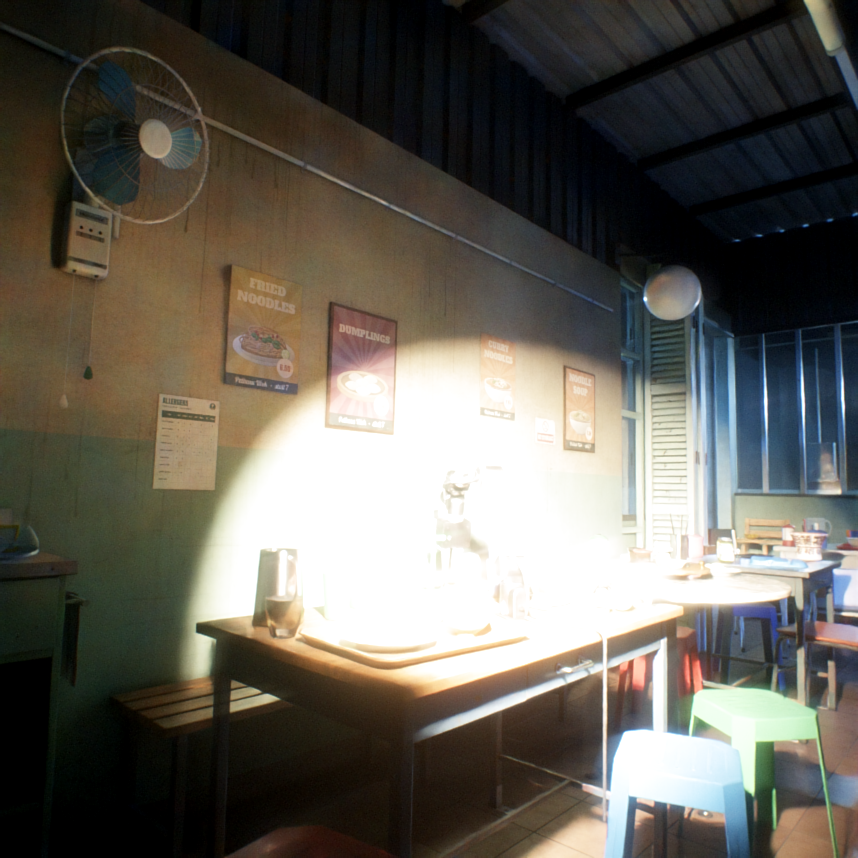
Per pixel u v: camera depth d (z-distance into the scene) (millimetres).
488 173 3510
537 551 3557
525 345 3572
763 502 5840
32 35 1811
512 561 1667
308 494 2445
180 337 2101
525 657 1292
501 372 3386
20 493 1739
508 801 2240
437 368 3023
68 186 1867
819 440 7687
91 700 1842
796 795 2315
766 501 5824
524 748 2718
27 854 1349
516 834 2020
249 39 2397
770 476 8054
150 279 2036
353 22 2826
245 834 1976
